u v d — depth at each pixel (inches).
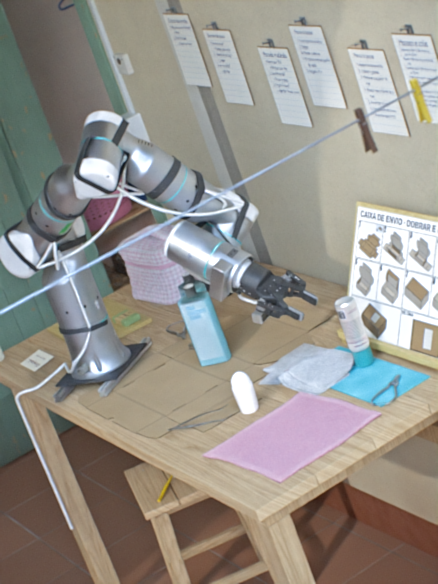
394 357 147.51
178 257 151.84
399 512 181.40
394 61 140.75
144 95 187.16
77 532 185.54
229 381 154.65
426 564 178.40
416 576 176.89
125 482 221.31
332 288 167.06
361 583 179.33
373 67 143.55
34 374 173.05
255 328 164.02
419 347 144.24
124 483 221.14
